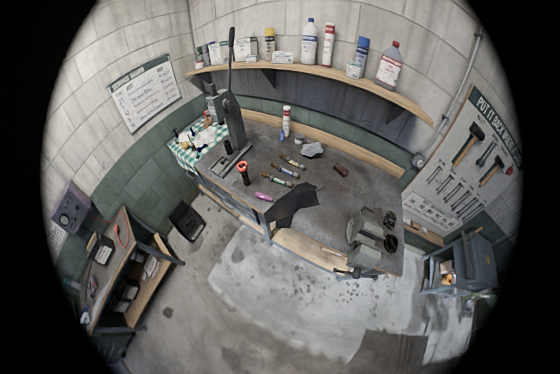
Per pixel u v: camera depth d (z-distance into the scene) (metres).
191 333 0.699
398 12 0.233
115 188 0.610
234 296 1.029
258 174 0.807
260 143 0.992
